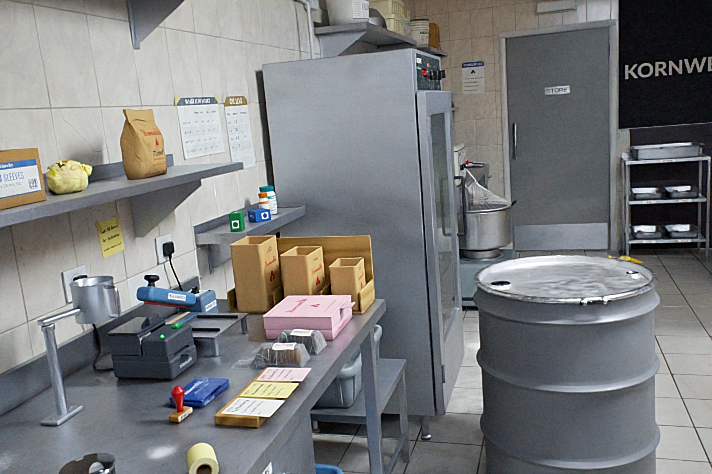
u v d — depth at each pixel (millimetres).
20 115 1636
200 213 2440
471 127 6520
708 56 5831
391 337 2982
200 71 2469
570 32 6110
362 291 2053
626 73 6030
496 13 6249
